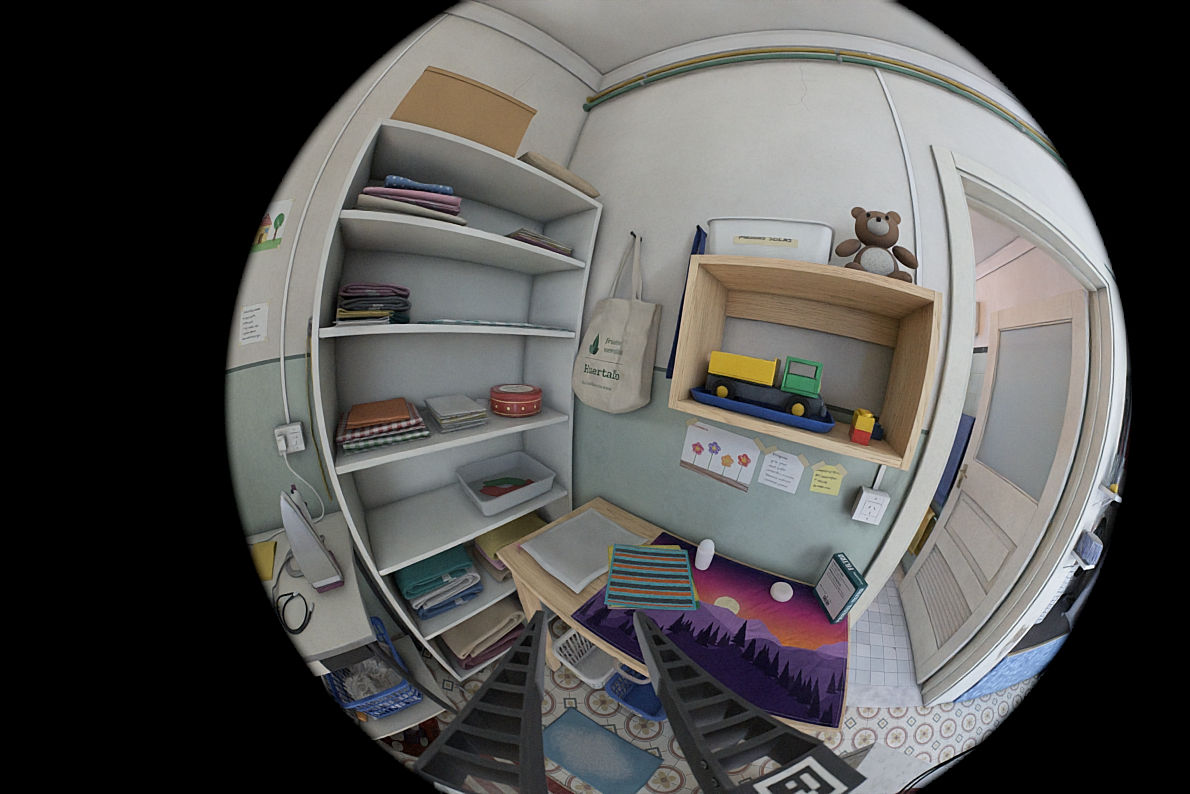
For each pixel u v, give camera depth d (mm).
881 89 274
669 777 301
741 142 550
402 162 244
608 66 584
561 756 312
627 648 397
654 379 780
